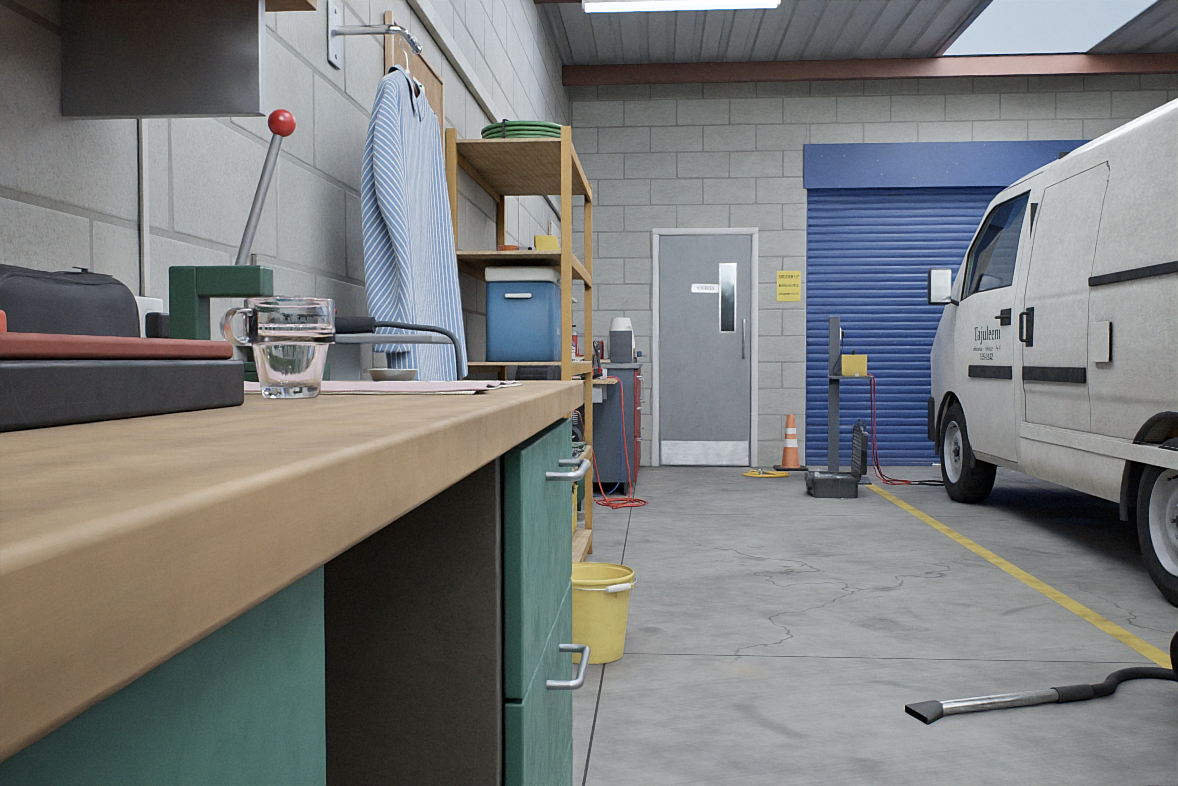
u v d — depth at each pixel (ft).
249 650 0.964
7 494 0.745
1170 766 7.580
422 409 1.997
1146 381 12.909
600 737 8.177
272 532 0.891
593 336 28.821
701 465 28.726
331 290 7.789
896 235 28.657
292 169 6.961
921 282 28.632
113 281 3.565
